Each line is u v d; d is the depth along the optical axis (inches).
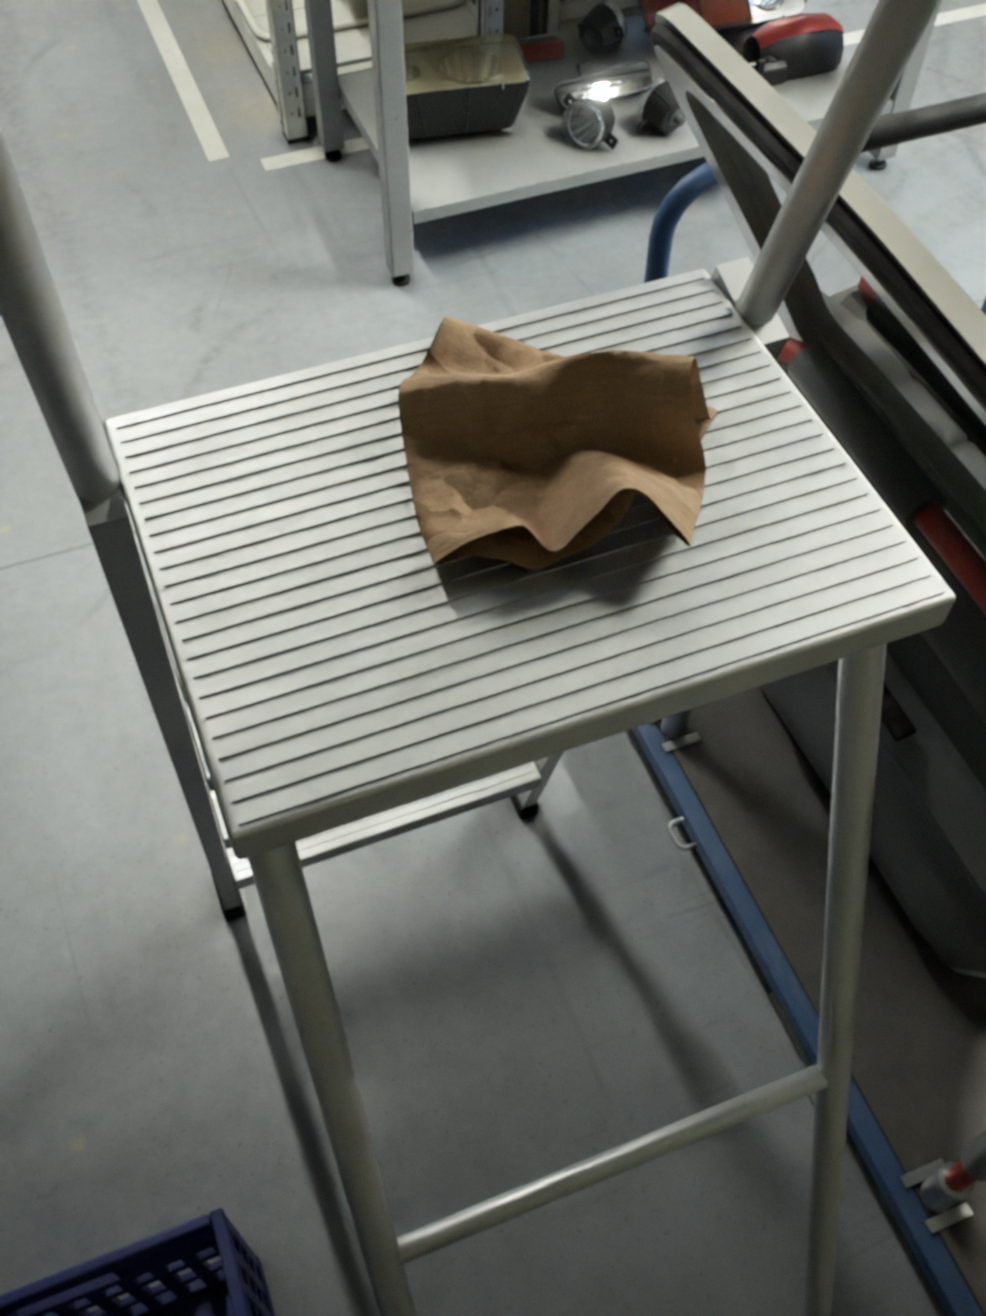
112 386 99.33
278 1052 68.94
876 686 27.79
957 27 131.24
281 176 115.54
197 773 45.38
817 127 109.58
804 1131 66.66
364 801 22.41
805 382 47.92
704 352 28.95
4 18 131.30
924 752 55.54
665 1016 70.22
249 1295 53.77
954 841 54.50
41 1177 65.13
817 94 111.06
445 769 22.62
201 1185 64.94
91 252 109.01
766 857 70.61
